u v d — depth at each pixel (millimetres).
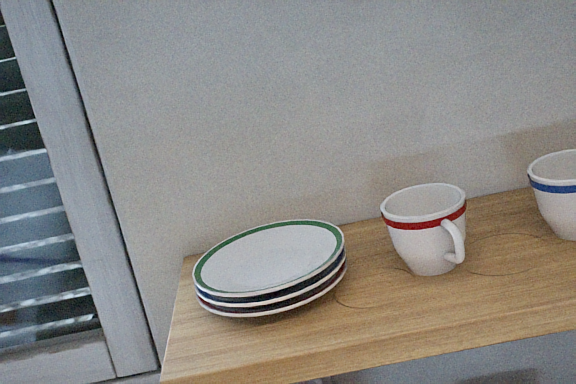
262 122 806
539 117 810
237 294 683
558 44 789
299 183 825
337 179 825
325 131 810
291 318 701
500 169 825
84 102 921
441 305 673
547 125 812
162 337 873
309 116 805
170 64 788
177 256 846
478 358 887
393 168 823
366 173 824
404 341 652
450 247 701
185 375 659
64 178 949
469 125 811
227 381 659
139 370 1023
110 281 987
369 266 751
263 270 731
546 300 651
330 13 777
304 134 811
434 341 652
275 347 668
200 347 690
